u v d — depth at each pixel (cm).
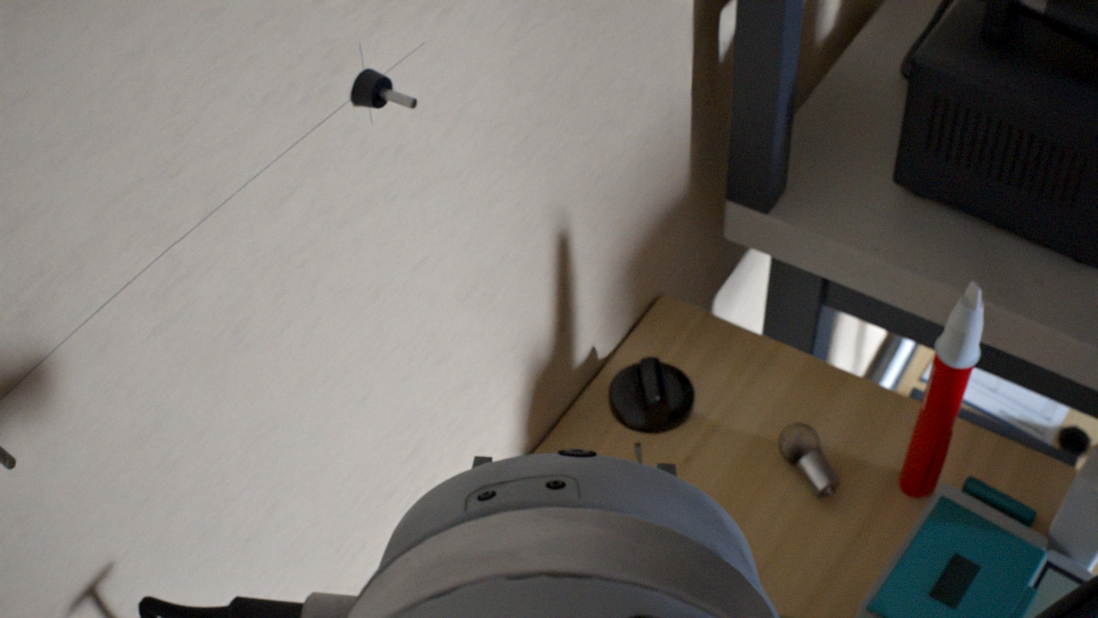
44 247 29.6
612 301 66.1
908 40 82.7
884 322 70.6
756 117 64.5
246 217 36.8
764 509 59.9
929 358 153.3
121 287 32.9
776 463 62.0
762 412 64.6
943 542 53.3
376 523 51.9
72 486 33.8
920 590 51.5
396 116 41.8
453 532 16.9
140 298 33.8
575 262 59.8
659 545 16.3
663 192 66.7
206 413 38.5
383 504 51.8
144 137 31.5
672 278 73.3
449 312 50.6
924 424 55.4
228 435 40.1
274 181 37.3
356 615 16.8
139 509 37.1
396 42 40.1
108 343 33.2
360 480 49.2
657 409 62.8
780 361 67.3
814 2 78.4
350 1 37.1
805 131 74.9
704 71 65.4
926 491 58.3
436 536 17.1
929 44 63.4
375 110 40.6
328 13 36.4
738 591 16.3
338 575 50.5
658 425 63.7
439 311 49.8
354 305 44.1
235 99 34.2
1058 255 65.1
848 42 89.6
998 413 145.2
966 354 51.1
